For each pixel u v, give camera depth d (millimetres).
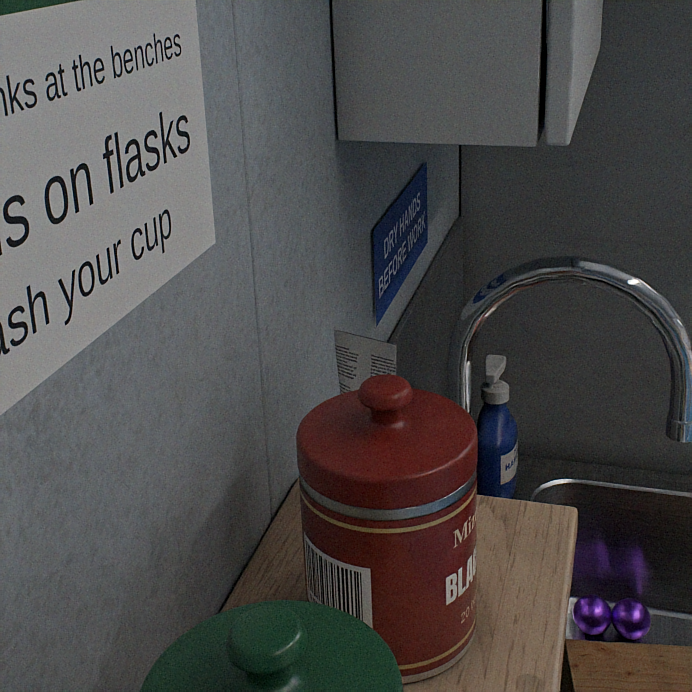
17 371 334
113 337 400
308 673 325
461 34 627
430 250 1014
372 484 430
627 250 1128
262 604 358
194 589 493
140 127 405
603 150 1096
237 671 327
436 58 636
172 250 439
